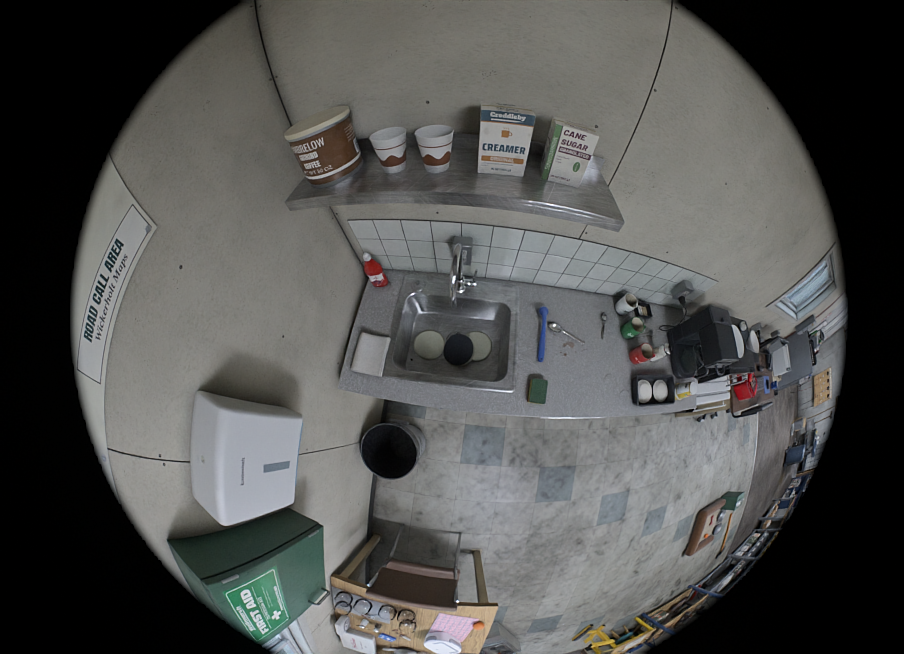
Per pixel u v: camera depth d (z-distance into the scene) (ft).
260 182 1.289
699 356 2.350
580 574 3.220
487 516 4.362
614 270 2.824
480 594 2.155
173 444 0.569
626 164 1.447
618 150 1.356
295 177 1.688
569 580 3.166
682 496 3.793
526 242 2.682
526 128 1.098
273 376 1.817
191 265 0.847
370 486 4.340
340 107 1.139
